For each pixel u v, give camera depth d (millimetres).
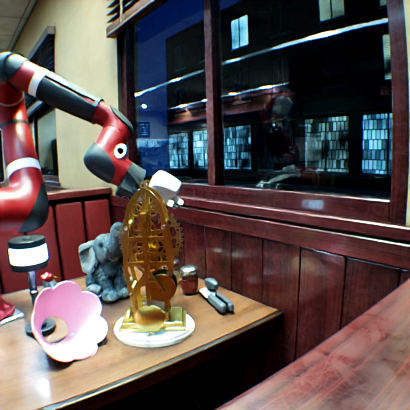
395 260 704
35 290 869
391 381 196
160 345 824
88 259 1107
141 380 703
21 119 1012
